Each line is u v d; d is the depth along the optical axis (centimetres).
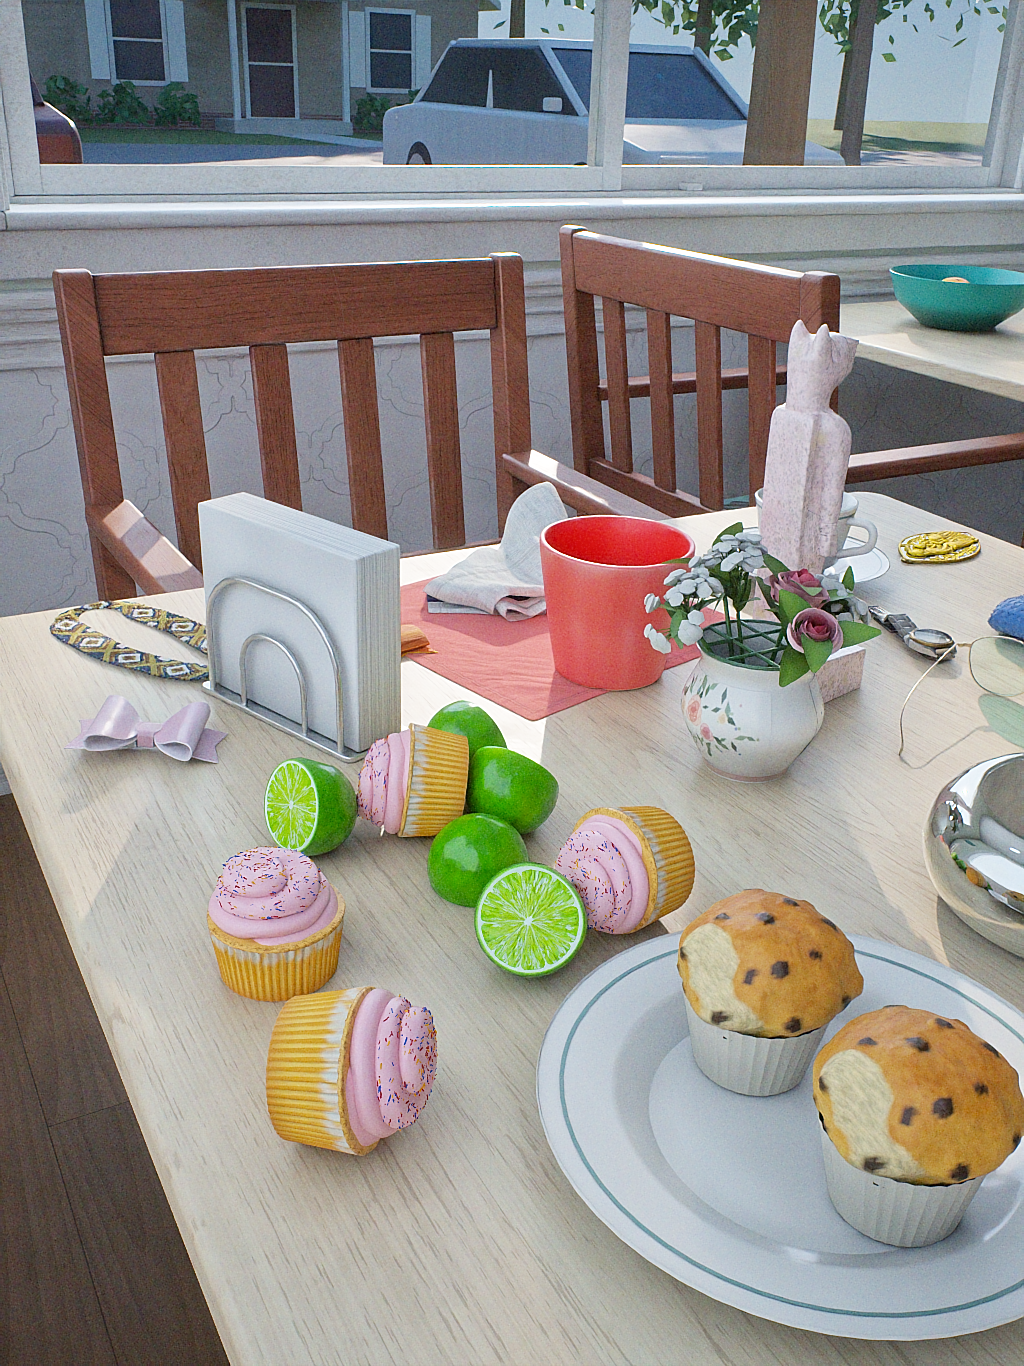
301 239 204.9
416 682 88.2
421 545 238.7
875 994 56.6
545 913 58.3
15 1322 125.9
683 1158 48.9
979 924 61.8
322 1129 47.0
